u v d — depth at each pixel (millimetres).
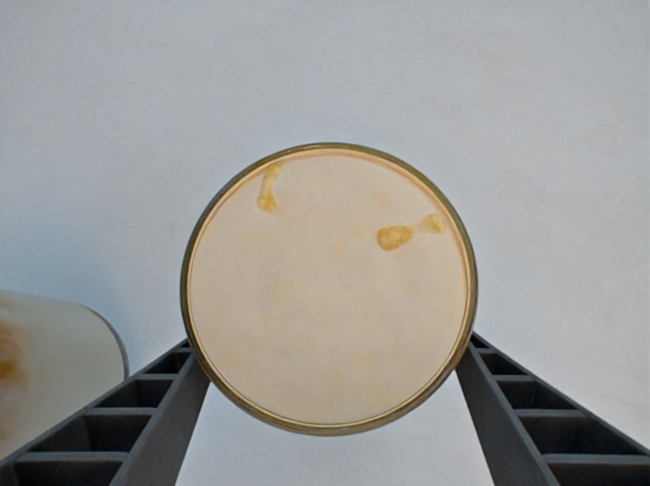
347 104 290
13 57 308
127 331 257
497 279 257
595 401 239
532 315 252
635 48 293
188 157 285
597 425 88
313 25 307
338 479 233
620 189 269
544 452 92
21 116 296
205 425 242
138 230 273
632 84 287
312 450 237
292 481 234
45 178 284
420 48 299
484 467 232
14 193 282
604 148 276
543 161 275
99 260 269
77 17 315
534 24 301
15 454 80
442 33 302
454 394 242
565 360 245
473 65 295
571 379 242
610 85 287
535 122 282
